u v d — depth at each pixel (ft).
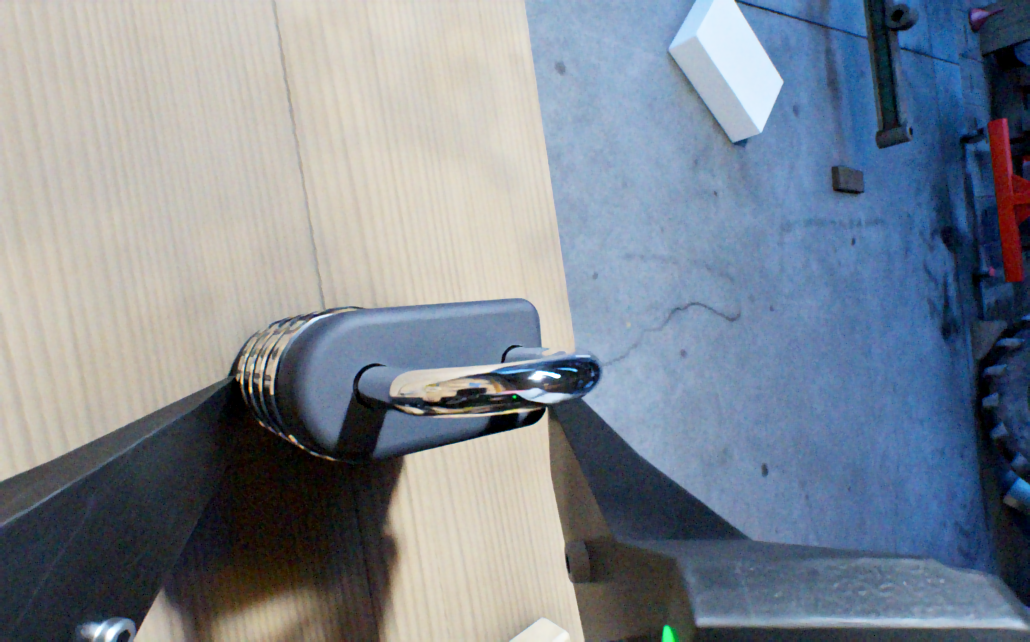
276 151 0.483
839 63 7.142
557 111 4.413
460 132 0.588
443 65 0.581
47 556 0.268
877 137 6.560
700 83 5.338
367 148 0.529
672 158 5.179
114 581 0.306
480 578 0.574
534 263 0.635
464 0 0.599
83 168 0.406
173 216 0.437
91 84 0.411
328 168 0.507
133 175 0.423
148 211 0.427
